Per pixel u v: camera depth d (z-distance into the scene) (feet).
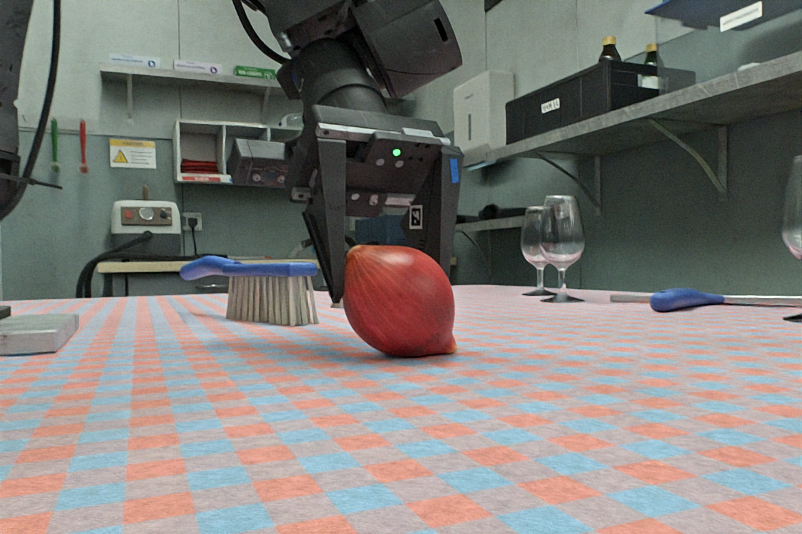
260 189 10.719
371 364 1.283
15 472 0.641
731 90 4.020
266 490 0.577
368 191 1.472
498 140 8.202
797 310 2.357
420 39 1.522
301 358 1.382
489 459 0.656
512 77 8.279
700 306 2.631
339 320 2.286
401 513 0.519
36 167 9.402
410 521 0.503
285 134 10.500
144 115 9.986
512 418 0.824
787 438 0.711
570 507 0.525
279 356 1.418
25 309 3.226
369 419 0.833
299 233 10.993
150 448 0.717
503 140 8.232
